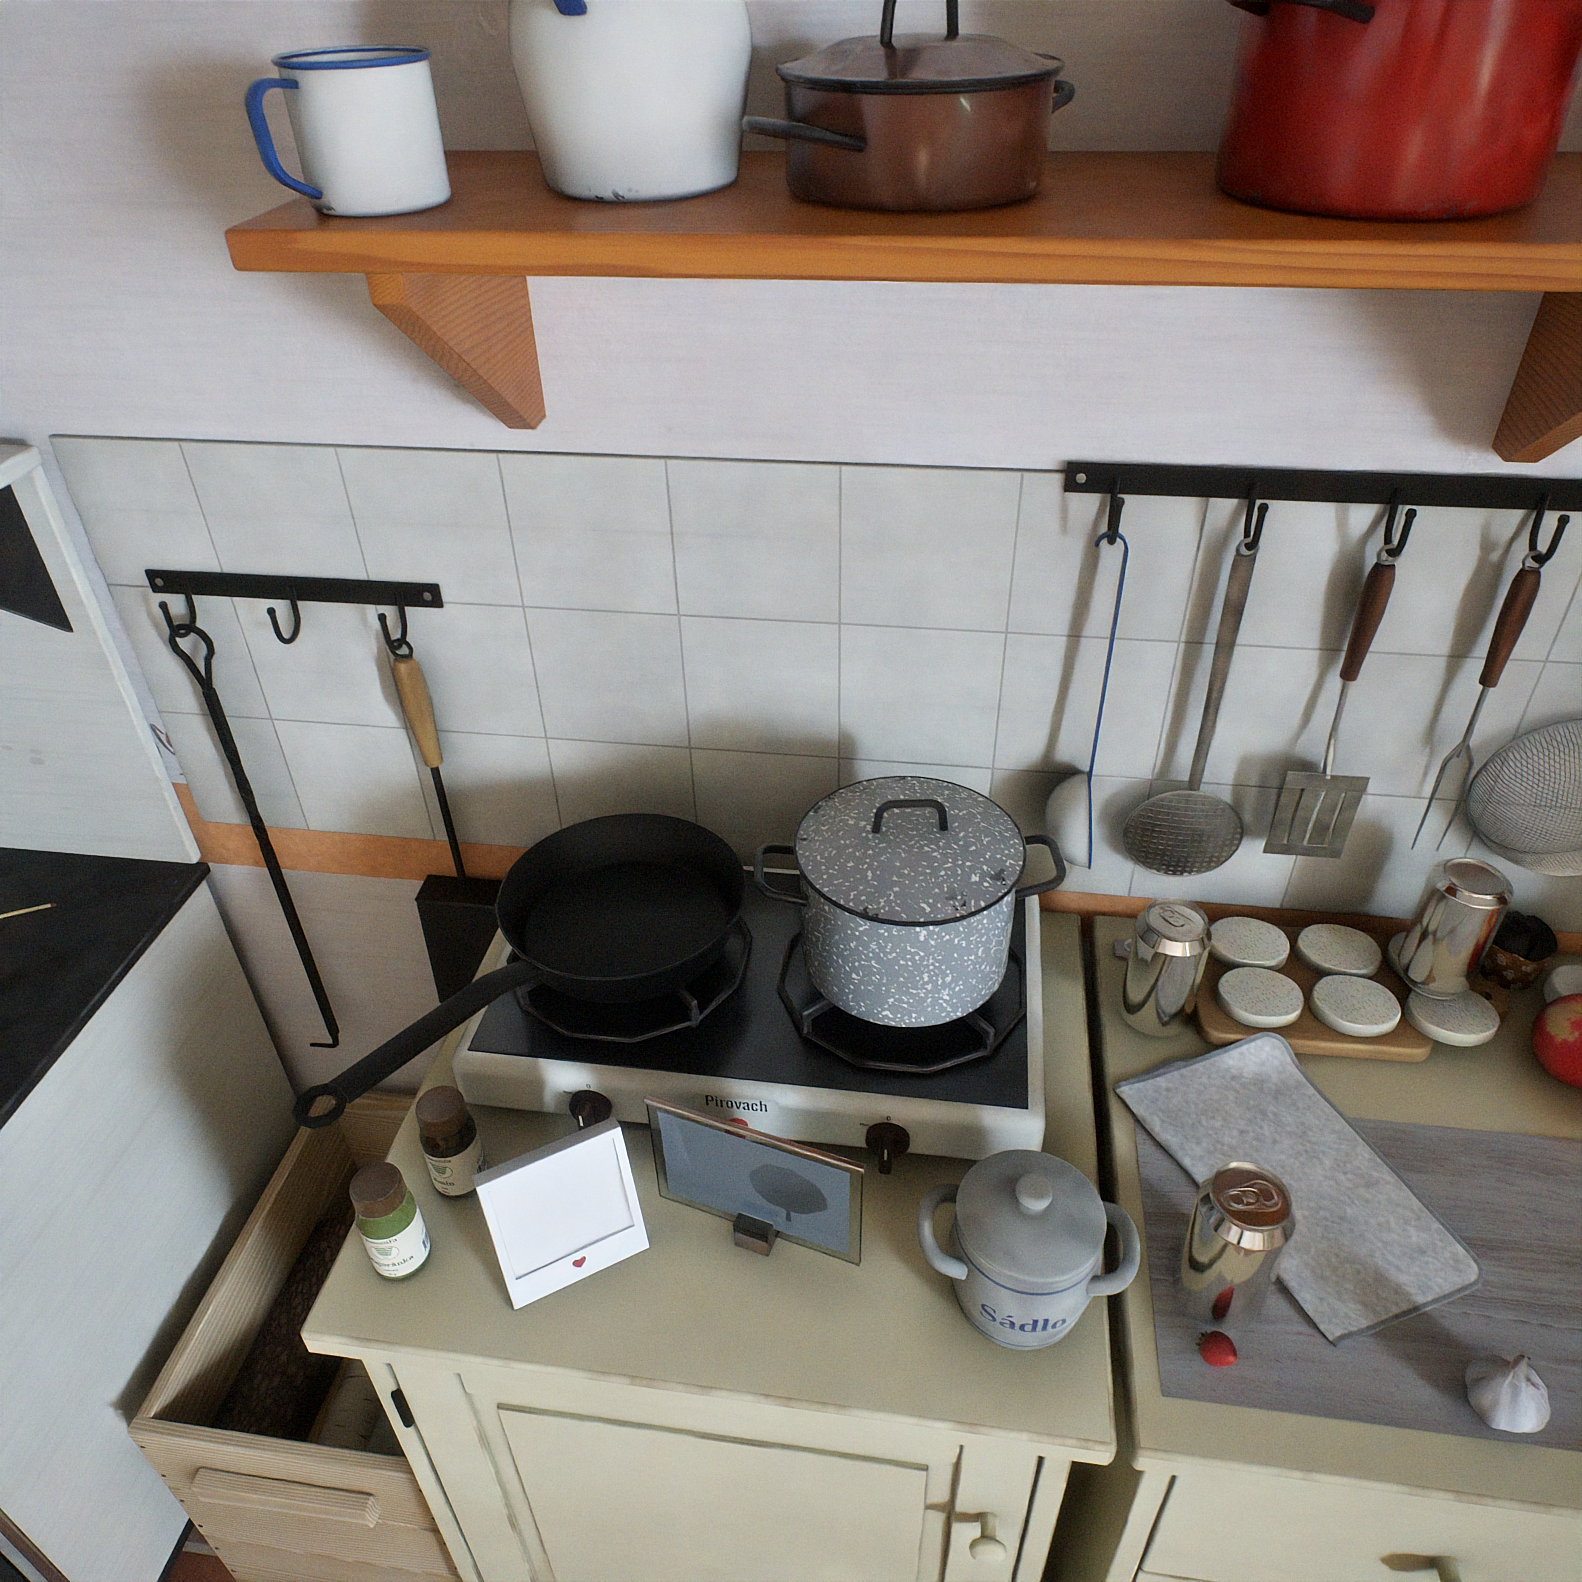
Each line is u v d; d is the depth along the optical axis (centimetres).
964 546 102.6
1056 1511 93.4
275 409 105.4
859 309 93.0
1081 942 121.1
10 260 100.8
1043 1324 83.2
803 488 101.6
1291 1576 94.1
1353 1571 92.0
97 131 93.5
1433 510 94.9
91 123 93.2
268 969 151.8
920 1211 87.0
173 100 91.3
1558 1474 79.5
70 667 121.7
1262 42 64.7
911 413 97.2
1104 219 66.6
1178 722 109.8
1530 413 86.0
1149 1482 88.5
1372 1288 89.8
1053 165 79.8
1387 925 121.1
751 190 75.3
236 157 93.1
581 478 104.1
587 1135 88.9
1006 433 97.0
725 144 72.9
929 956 93.0
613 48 66.5
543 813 128.0
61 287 101.6
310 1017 156.4
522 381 96.0
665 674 115.0
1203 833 112.8
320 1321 90.0
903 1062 99.4
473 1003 93.1
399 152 69.5
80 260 99.9
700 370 97.7
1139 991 107.7
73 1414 123.0
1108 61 80.9
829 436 99.4
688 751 120.1
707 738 118.8
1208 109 81.7
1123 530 99.6
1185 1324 88.3
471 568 111.2
